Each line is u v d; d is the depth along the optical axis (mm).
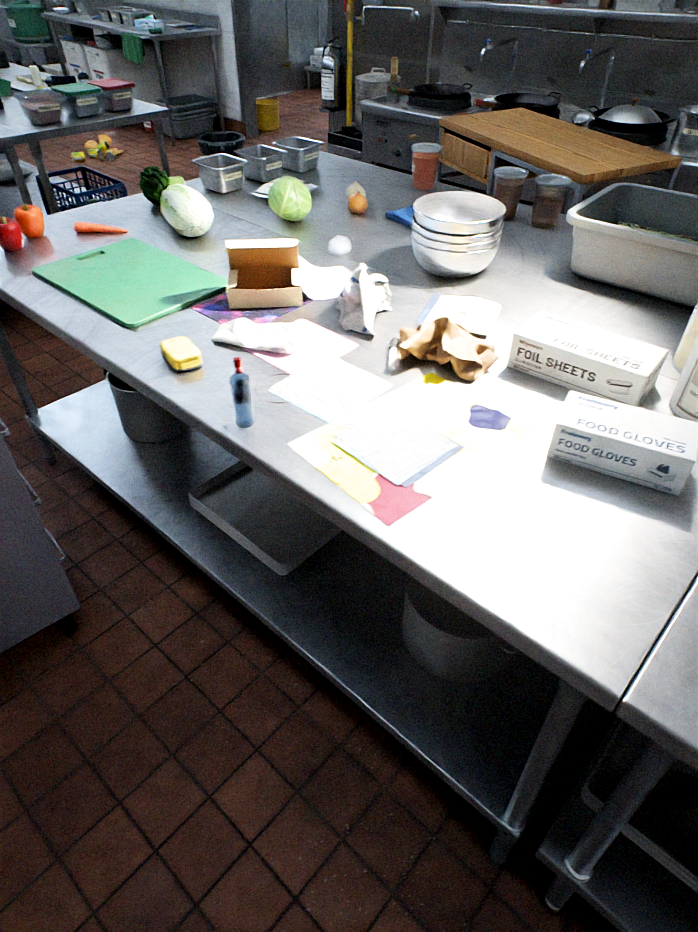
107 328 1584
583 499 1119
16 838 1522
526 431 1269
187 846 1506
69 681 1828
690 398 1266
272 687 1814
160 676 1840
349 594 1763
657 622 921
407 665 1594
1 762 1656
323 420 1293
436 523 1070
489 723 1481
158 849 1502
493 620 933
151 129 6649
